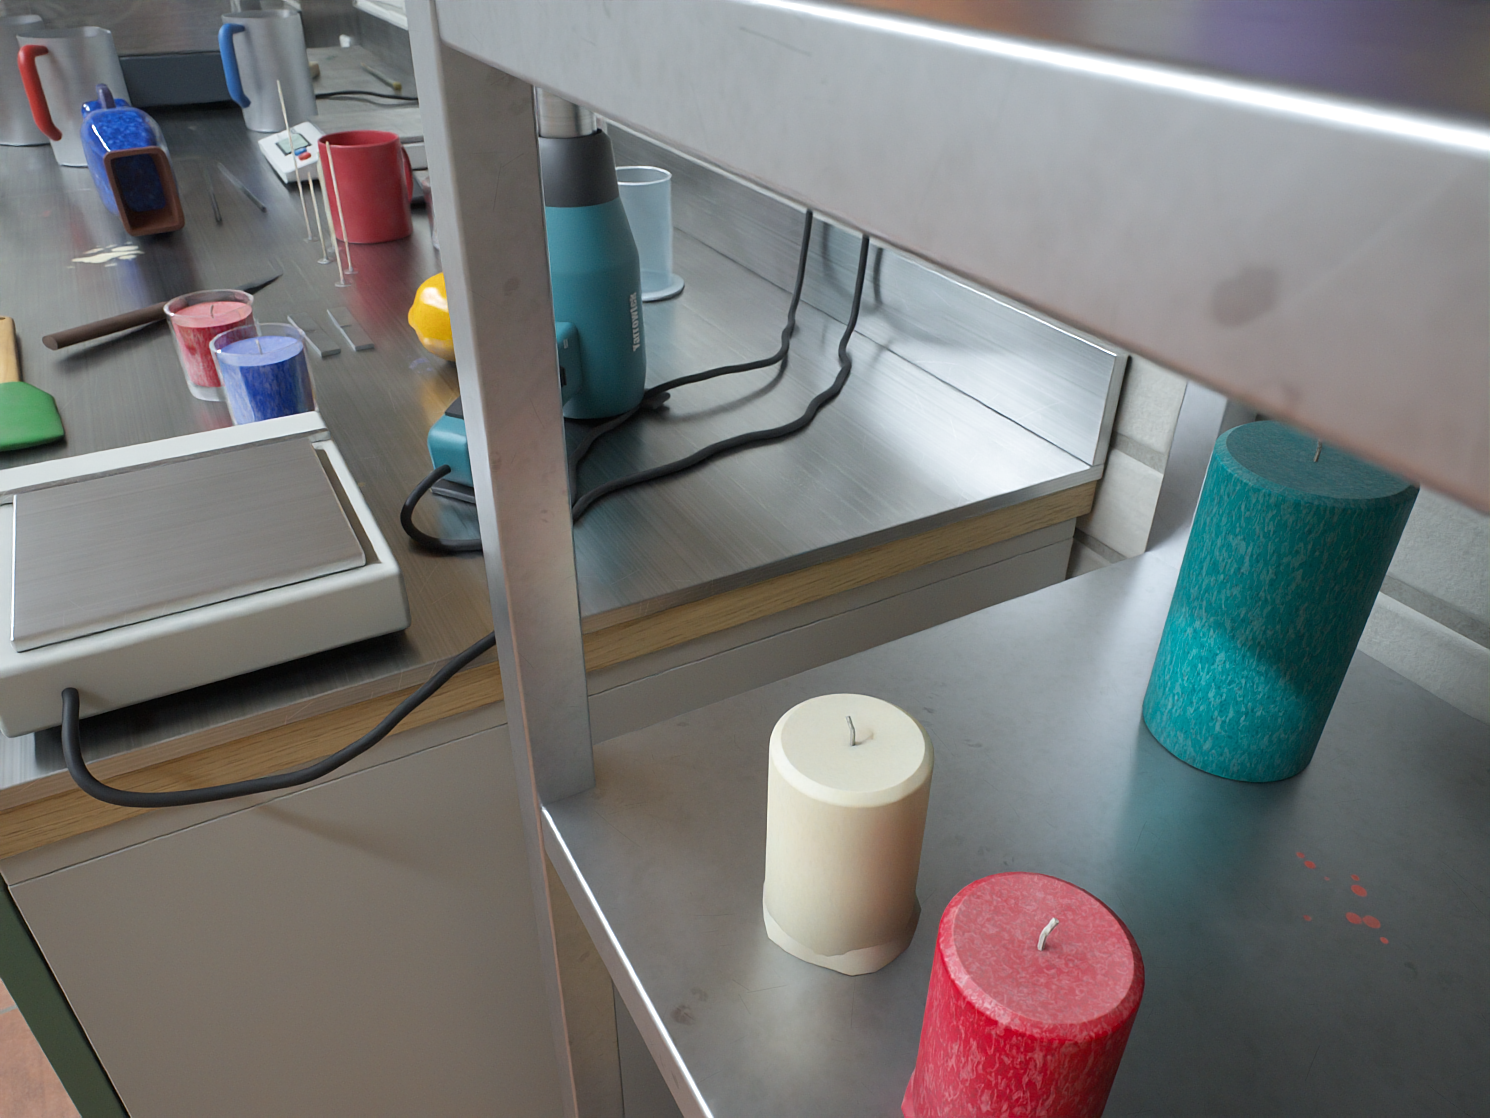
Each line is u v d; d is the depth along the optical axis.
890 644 0.587
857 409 0.794
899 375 0.849
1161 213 0.108
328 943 0.600
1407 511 0.431
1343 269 0.093
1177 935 0.428
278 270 1.048
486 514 0.413
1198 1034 0.392
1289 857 0.463
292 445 0.618
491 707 0.576
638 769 0.503
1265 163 0.097
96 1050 0.558
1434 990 0.409
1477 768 0.511
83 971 0.531
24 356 0.860
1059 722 0.535
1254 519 0.441
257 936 0.573
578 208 0.687
